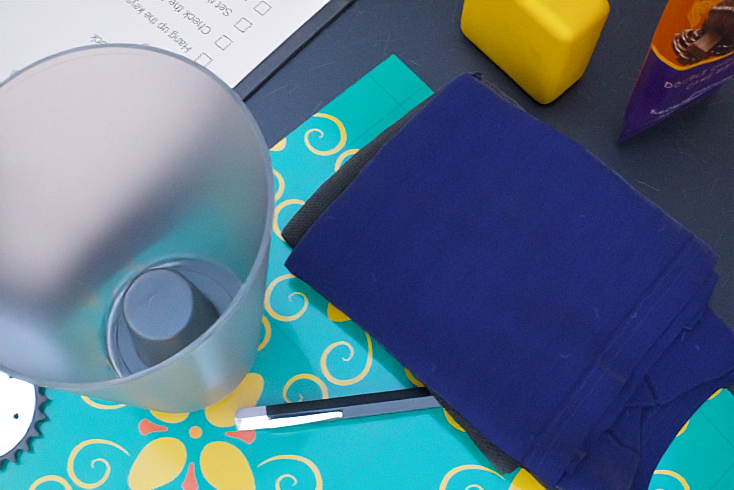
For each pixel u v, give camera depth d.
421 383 0.453
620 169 0.491
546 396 0.428
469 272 0.444
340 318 0.464
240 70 0.505
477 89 0.465
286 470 0.440
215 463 0.441
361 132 0.496
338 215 0.452
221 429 0.446
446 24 0.519
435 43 0.515
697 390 0.447
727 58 0.433
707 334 0.438
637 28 0.519
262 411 0.438
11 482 0.437
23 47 0.511
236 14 0.516
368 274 0.449
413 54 0.513
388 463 0.441
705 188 0.487
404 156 0.459
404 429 0.446
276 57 0.509
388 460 0.442
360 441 0.444
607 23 0.520
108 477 0.438
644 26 0.520
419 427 0.447
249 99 0.504
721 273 0.472
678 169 0.491
